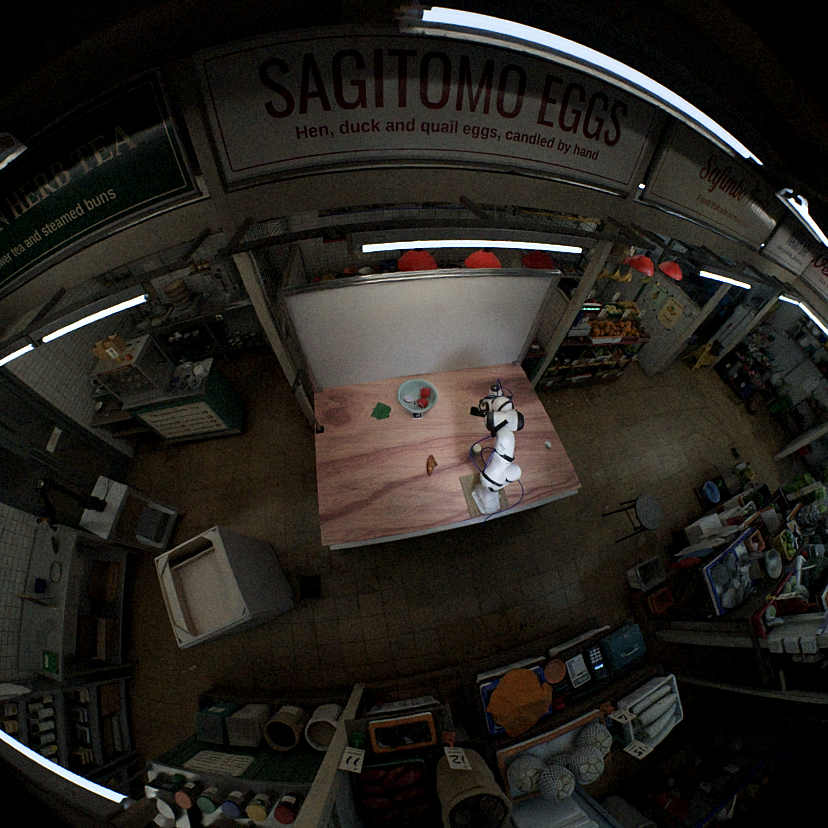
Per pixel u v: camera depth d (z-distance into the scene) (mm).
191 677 1495
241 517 2361
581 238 1076
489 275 1583
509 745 751
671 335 2856
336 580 2091
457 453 1960
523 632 1811
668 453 2676
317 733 1107
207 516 2342
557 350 2534
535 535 2274
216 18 593
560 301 2174
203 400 2226
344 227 947
